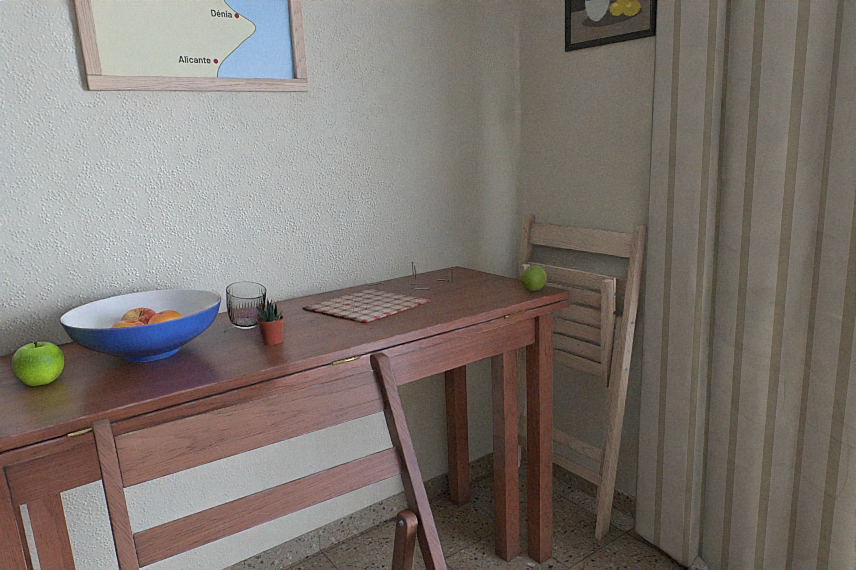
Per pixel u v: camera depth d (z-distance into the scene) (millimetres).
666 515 1687
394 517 1977
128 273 1409
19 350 1072
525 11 1925
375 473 987
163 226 1437
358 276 1769
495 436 1688
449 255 1954
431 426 2025
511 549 1747
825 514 1342
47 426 926
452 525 1923
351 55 1646
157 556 819
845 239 1213
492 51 1923
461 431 1966
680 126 1442
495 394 1656
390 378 1031
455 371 1910
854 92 1156
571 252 1943
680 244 1497
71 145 1304
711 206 1436
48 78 1261
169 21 1372
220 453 890
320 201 1662
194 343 1285
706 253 1451
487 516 1960
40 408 990
